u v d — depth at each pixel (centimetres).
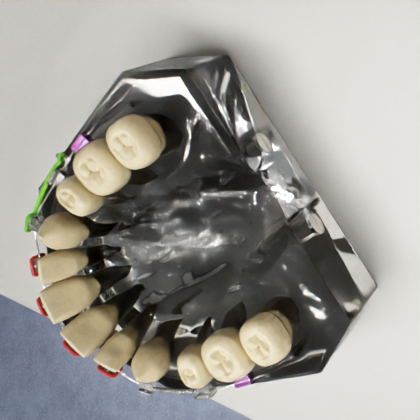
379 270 21.1
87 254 20.1
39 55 21.9
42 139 22.6
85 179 18.5
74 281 20.0
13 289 24.3
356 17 19.5
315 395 22.6
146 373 19.6
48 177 19.1
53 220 19.4
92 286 20.3
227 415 135.7
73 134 22.3
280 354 18.5
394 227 20.7
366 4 19.3
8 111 22.6
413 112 19.7
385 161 20.3
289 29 20.0
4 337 143.2
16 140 22.8
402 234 20.7
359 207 20.8
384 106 19.9
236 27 20.3
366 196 20.6
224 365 18.9
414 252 20.7
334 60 19.9
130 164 18.1
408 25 19.2
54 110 22.2
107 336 20.2
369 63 19.7
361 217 20.8
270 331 18.4
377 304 21.4
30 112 22.4
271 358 18.5
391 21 19.3
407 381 21.8
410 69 19.5
